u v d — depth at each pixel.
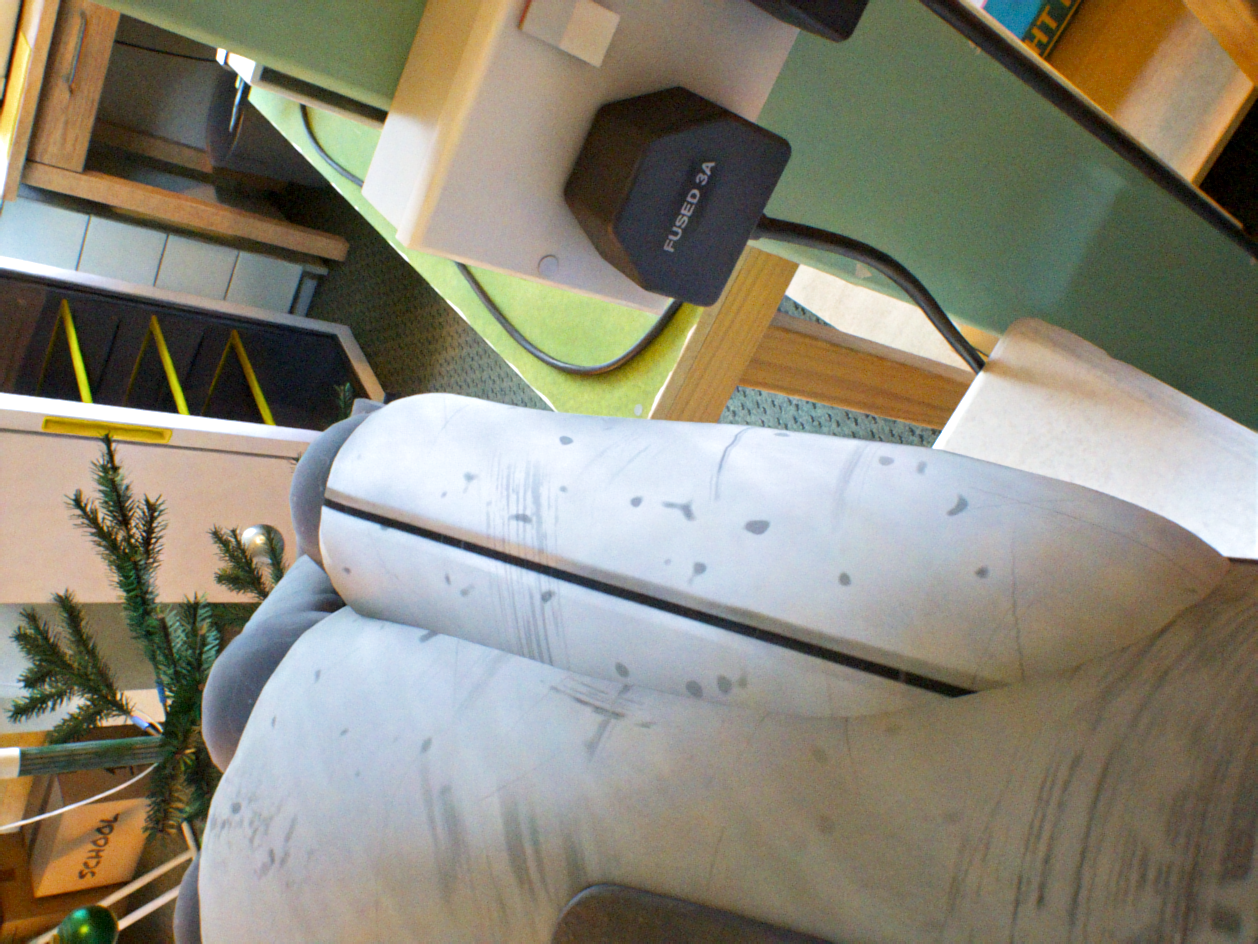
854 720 0.056
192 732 0.760
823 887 0.052
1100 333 0.531
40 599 1.874
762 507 0.061
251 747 0.077
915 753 0.053
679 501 0.063
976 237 0.422
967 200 0.405
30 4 1.881
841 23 0.239
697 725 0.060
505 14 0.218
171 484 1.842
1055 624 0.053
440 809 0.064
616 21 0.227
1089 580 0.054
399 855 0.065
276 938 0.072
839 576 0.057
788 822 0.054
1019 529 0.057
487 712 0.066
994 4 0.900
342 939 0.067
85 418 1.665
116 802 2.967
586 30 0.226
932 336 0.980
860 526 0.059
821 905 0.052
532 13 0.219
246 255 2.362
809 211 0.358
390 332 2.259
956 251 0.420
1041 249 0.455
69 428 1.667
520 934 0.060
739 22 0.253
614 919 0.056
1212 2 0.376
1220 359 0.641
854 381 0.710
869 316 1.036
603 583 0.063
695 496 0.063
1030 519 0.057
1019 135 0.400
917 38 0.340
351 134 0.877
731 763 0.058
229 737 0.081
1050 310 0.489
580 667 0.065
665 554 0.062
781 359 0.652
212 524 1.955
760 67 0.264
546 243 0.257
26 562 1.802
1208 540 0.334
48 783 3.003
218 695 0.083
